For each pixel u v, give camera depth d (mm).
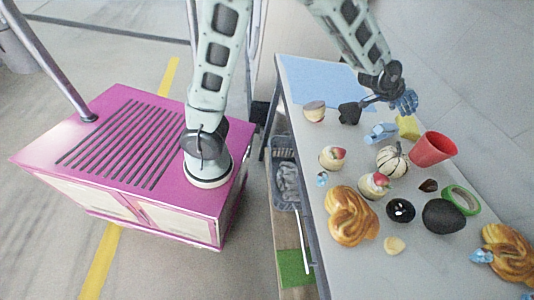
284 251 1072
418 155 660
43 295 937
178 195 704
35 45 586
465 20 723
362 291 416
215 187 745
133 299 984
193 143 575
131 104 914
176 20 2849
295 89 811
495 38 642
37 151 701
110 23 2448
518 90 588
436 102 808
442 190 632
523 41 582
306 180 558
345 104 705
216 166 670
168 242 1160
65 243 1066
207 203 708
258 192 1470
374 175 548
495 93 636
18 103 1522
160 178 729
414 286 443
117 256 1073
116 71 1953
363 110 819
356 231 451
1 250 1003
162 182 721
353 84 937
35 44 585
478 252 490
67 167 687
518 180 582
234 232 1267
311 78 891
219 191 744
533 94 560
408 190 611
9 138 1348
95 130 793
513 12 604
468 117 701
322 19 410
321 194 540
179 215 738
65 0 2549
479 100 673
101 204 859
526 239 565
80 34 2192
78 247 1066
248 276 1137
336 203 485
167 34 2568
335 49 1366
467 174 699
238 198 1237
